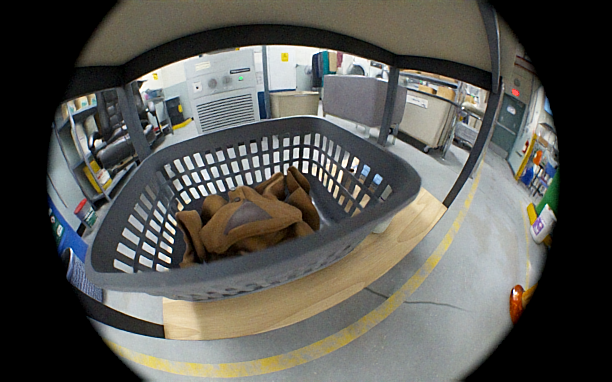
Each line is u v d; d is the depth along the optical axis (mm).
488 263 329
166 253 239
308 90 4371
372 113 1064
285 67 1859
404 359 178
